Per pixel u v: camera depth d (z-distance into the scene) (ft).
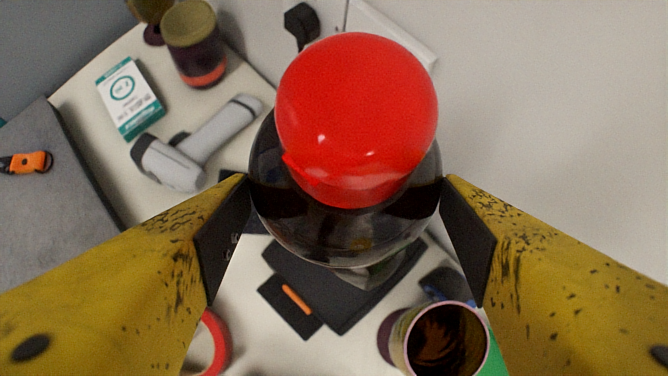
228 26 1.763
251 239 1.564
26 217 1.303
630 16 0.453
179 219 0.284
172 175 1.436
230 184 0.371
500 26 0.679
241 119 1.636
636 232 0.707
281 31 1.400
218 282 0.302
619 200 0.702
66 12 1.560
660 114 0.509
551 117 0.733
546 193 0.903
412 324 1.034
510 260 0.232
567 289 0.182
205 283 0.275
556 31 0.582
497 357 1.450
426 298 1.533
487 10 0.675
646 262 0.729
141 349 0.170
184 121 1.726
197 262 0.265
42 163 1.368
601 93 0.587
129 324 0.165
